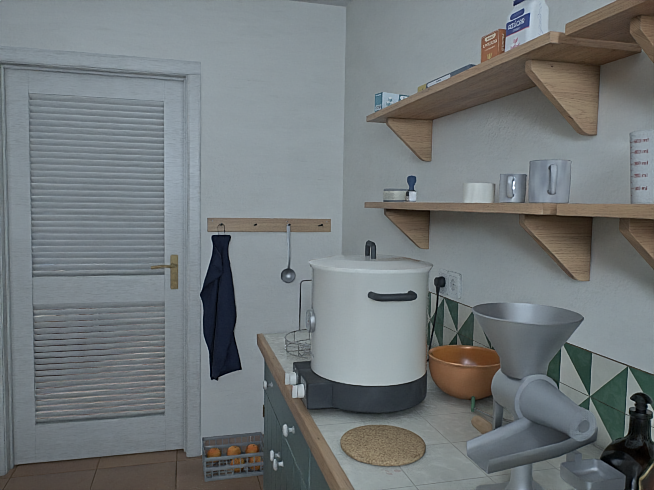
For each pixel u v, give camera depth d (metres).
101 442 2.934
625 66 1.110
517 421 0.887
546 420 0.837
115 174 2.859
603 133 1.168
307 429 1.249
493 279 1.584
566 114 1.166
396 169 2.306
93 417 2.929
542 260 1.367
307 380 1.337
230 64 2.883
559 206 0.987
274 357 1.797
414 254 2.127
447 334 1.844
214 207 2.915
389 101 1.912
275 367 1.694
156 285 2.948
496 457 0.838
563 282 1.292
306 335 2.110
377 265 1.301
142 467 2.843
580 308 1.236
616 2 0.857
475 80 1.330
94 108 2.824
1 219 2.671
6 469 2.746
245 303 2.994
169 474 2.776
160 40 2.786
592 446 1.173
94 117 2.813
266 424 2.077
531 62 1.129
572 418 0.803
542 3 1.202
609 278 1.152
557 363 1.301
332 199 3.078
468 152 1.723
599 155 1.179
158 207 2.936
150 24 2.768
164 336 2.981
